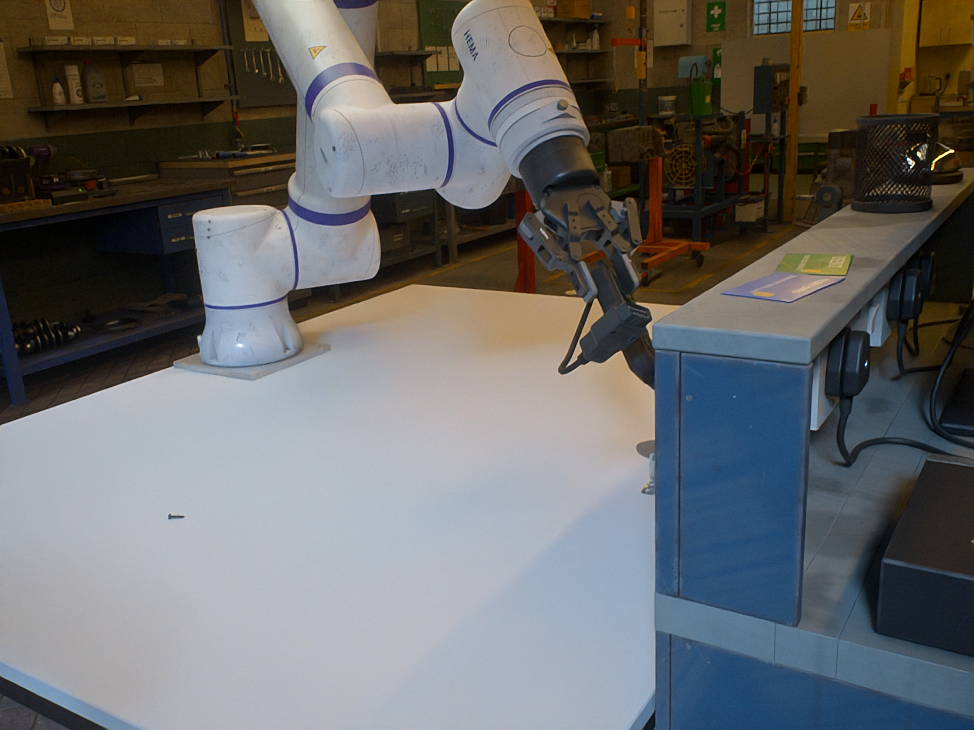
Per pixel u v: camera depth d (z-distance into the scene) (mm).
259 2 1256
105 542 1125
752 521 610
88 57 5274
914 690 582
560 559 1025
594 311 2096
